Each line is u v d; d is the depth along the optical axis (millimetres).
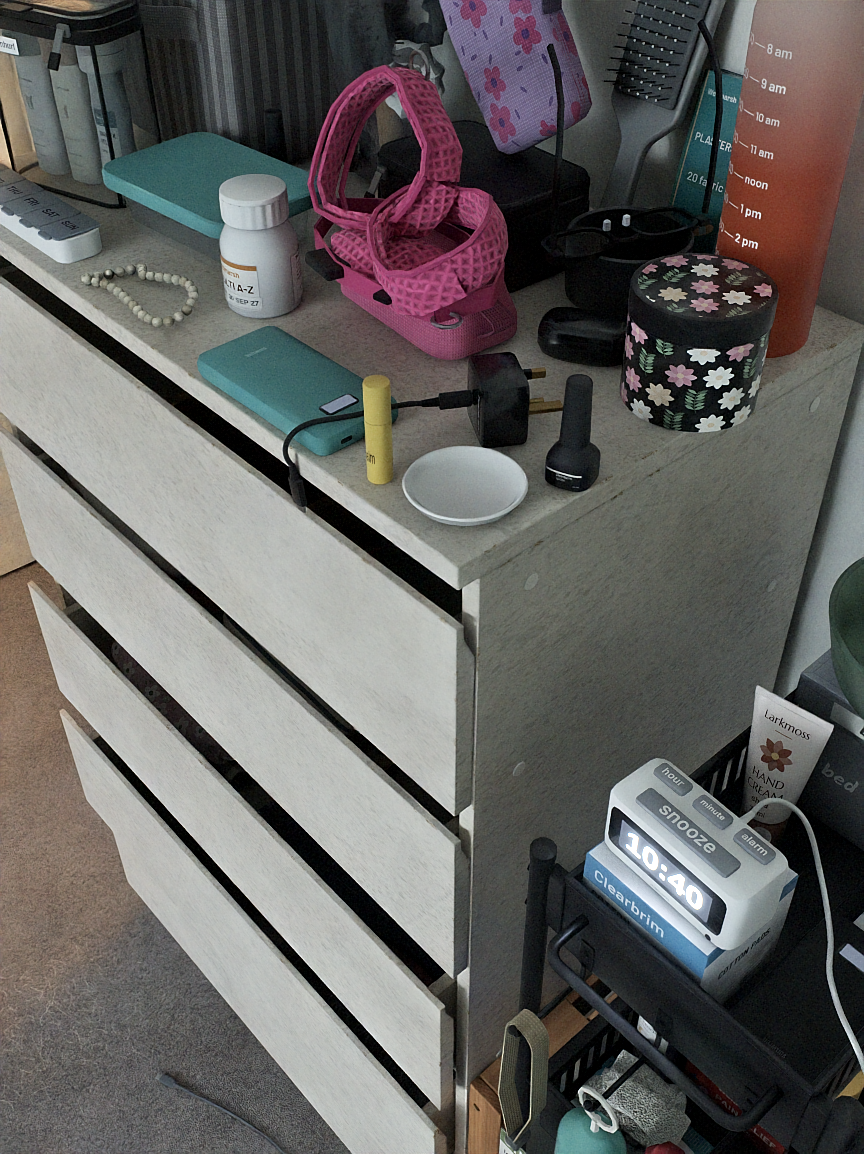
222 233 858
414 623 739
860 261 881
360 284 790
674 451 772
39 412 1104
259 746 1056
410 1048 1068
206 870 1316
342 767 932
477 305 770
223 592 957
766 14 748
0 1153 1535
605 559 781
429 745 799
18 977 1720
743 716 1102
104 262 950
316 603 834
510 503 700
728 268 767
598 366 830
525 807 885
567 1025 1129
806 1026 738
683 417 763
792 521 956
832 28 755
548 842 759
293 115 1055
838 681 762
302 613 859
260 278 858
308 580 827
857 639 803
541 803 901
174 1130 1556
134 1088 1598
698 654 961
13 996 1698
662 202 996
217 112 1029
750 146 754
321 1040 1251
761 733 805
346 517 971
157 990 1704
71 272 938
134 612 1156
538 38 839
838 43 697
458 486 720
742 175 769
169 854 1391
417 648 751
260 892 1206
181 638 1085
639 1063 751
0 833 1909
